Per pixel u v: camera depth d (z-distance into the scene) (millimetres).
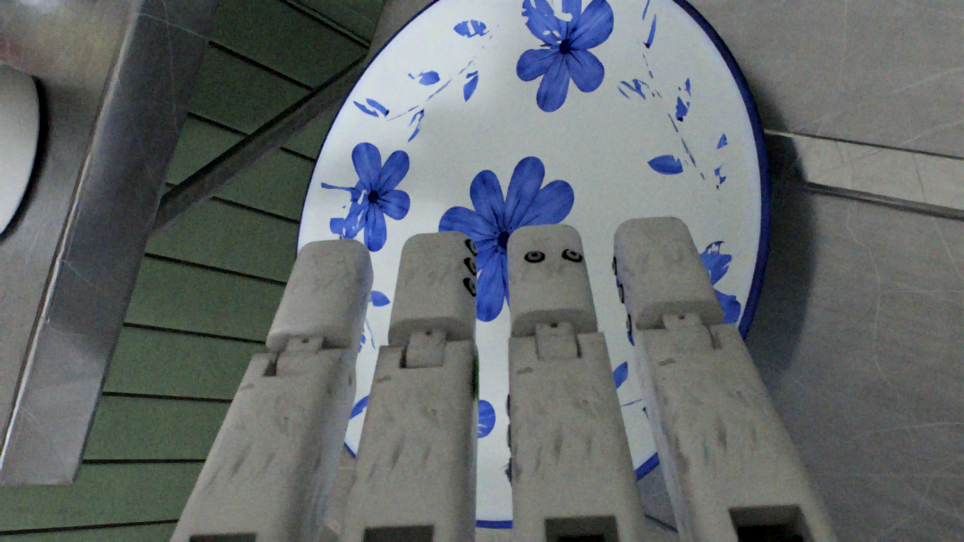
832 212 191
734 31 214
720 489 88
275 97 1132
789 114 201
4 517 993
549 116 234
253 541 89
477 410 118
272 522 90
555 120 232
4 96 311
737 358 109
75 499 1060
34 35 345
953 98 178
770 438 95
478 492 221
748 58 210
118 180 306
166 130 316
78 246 301
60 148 310
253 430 104
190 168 1062
